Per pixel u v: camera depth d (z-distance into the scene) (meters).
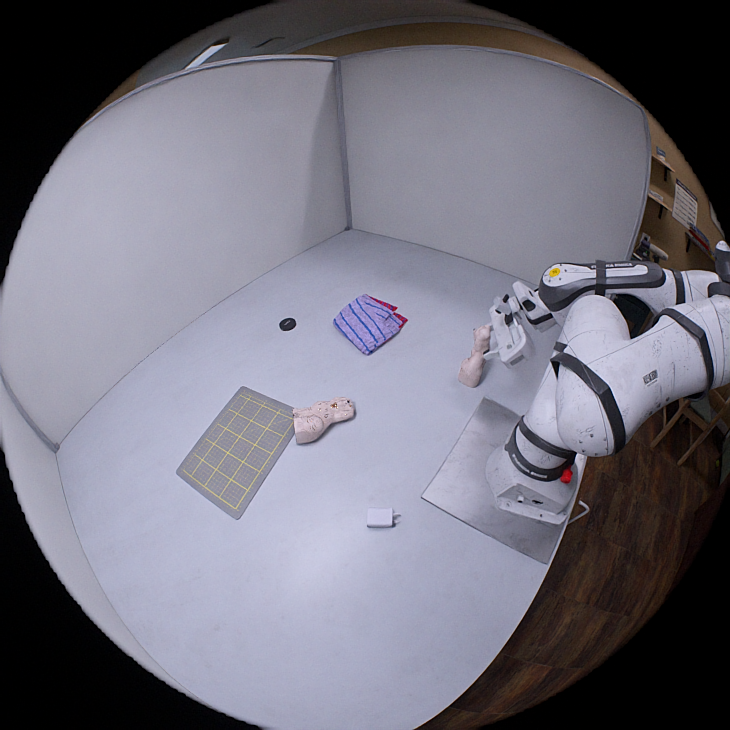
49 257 0.406
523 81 0.539
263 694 0.246
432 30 1.131
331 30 1.405
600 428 0.226
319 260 1.230
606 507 1.195
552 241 0.903
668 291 0.284
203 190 0.779
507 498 0.509
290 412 0.698
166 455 0.614
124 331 0.759
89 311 0.617
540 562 0.423
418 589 0.423
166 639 0.291
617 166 0.548
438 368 0.778
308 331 0.903
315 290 1.062
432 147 0.940
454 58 0.598
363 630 0.372
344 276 1.120
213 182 0.792
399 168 1.089
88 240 0.519
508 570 0.426
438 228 1.184
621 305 1.362
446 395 0.717
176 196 0.710
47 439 0.534
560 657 0.642
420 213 1.186
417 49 0.624
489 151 0.825
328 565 0.461
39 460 0.417
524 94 0.580
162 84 0.385
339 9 0.839
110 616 0.241
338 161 1.184
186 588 0.398
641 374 0.214
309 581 0.438
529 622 0.869
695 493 0.982
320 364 0.806
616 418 0.214
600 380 0.231
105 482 0.539
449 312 0.941
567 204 0.775
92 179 0.421
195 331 0.945
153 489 0.547
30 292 0.373
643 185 0.512
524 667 0.675
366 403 0.712
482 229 1.062
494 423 0.643
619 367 0.230
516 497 0.493
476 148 0.845
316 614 0.393
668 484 1.149
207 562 0.447
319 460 0.613
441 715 0.529
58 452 0.574
